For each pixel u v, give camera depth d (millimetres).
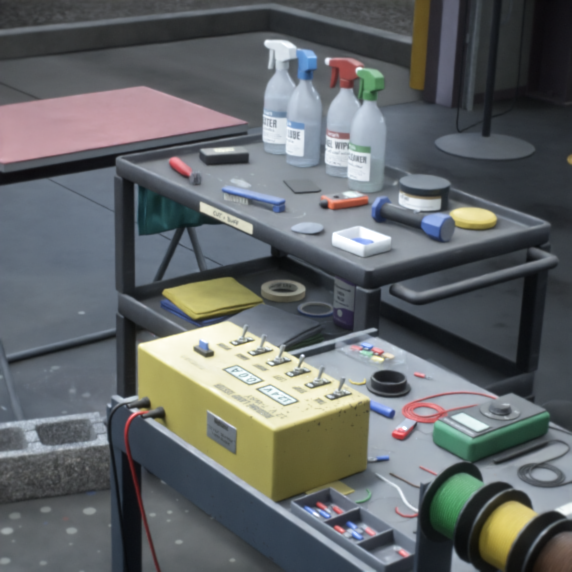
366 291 2724
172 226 3625
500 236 2920
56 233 5489
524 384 3125
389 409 2102
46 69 8299
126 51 8869
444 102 7710
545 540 1481
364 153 3229
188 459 1932
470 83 7571
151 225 3583
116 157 3738
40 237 5439
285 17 9577
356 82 8219
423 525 1603
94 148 3634
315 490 1886
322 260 2814
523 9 7568
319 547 1719
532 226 3049
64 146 3638
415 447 2019
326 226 3024
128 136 3752
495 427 1995
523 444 2039
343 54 8987
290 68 8533
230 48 9060
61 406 4044
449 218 2935
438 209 3145
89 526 3423
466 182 6328
